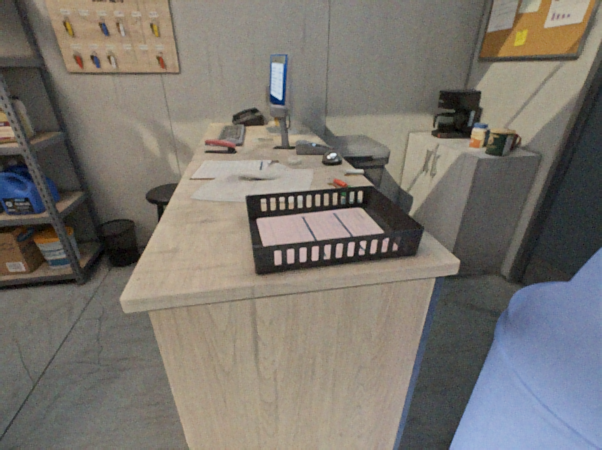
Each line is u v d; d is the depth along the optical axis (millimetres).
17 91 1905
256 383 679
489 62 2138
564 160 1718
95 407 1343
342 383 733
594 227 1619
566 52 1624
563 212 1771
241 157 1330
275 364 661
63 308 1893
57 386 1432
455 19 2147
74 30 1803
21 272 2034
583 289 547
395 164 2577
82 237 2398
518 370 645
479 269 2161
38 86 1911
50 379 1464
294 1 1937
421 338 707
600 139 1560
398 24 2099
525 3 1827
